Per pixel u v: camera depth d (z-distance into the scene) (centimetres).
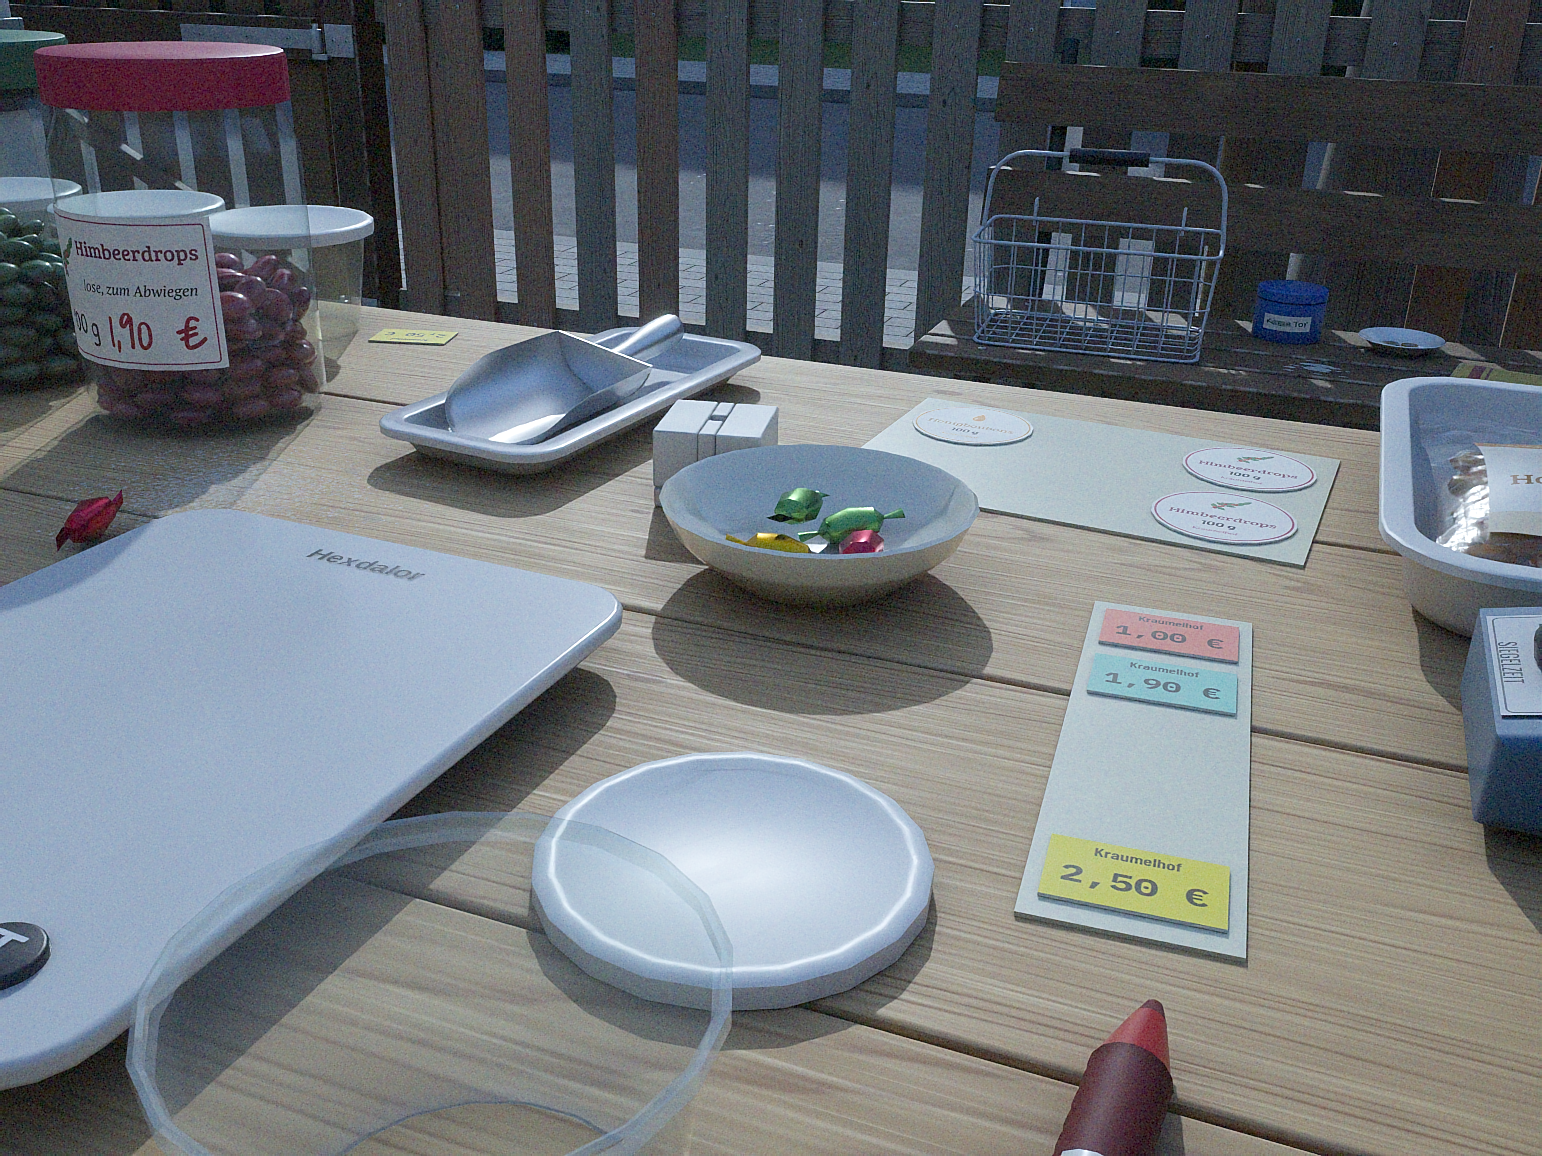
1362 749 37.8
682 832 32.5
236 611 39.8
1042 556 49.2
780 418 63.0
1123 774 36.1
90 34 303.9
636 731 37.8
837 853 31.9
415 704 35.2
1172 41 230.8
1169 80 220.6
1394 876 32.5
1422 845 33.7
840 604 44.8
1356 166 225.8
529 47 270.5
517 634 38.9
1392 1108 25.9
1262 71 231.2
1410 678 41.4
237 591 41.1
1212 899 31.2
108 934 26.9
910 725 38.4
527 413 60.2
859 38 247.1
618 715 38.6
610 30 264.6
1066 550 49.8
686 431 51.5
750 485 50.3
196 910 27.6
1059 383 198.9
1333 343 213.0
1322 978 29.2
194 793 31.4
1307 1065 26.9
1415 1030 27.8
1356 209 214.0
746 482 50.3
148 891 28.2
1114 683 40.3
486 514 51.8
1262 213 218.7
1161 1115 24.5
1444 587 43.1
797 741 37.5
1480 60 214.3
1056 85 226.6
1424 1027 27.9
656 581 46.7
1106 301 248.1
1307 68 223.3
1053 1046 27.2
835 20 249.4
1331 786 36.0
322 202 301.4
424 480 54.9
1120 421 63.6
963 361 202.9
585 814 33.0
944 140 248.2
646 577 47.0
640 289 280.8
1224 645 42.7
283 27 285.8
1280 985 29.0
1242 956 29.6
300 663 37.1
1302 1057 27.1
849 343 268.7
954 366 203.7
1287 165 229.5
